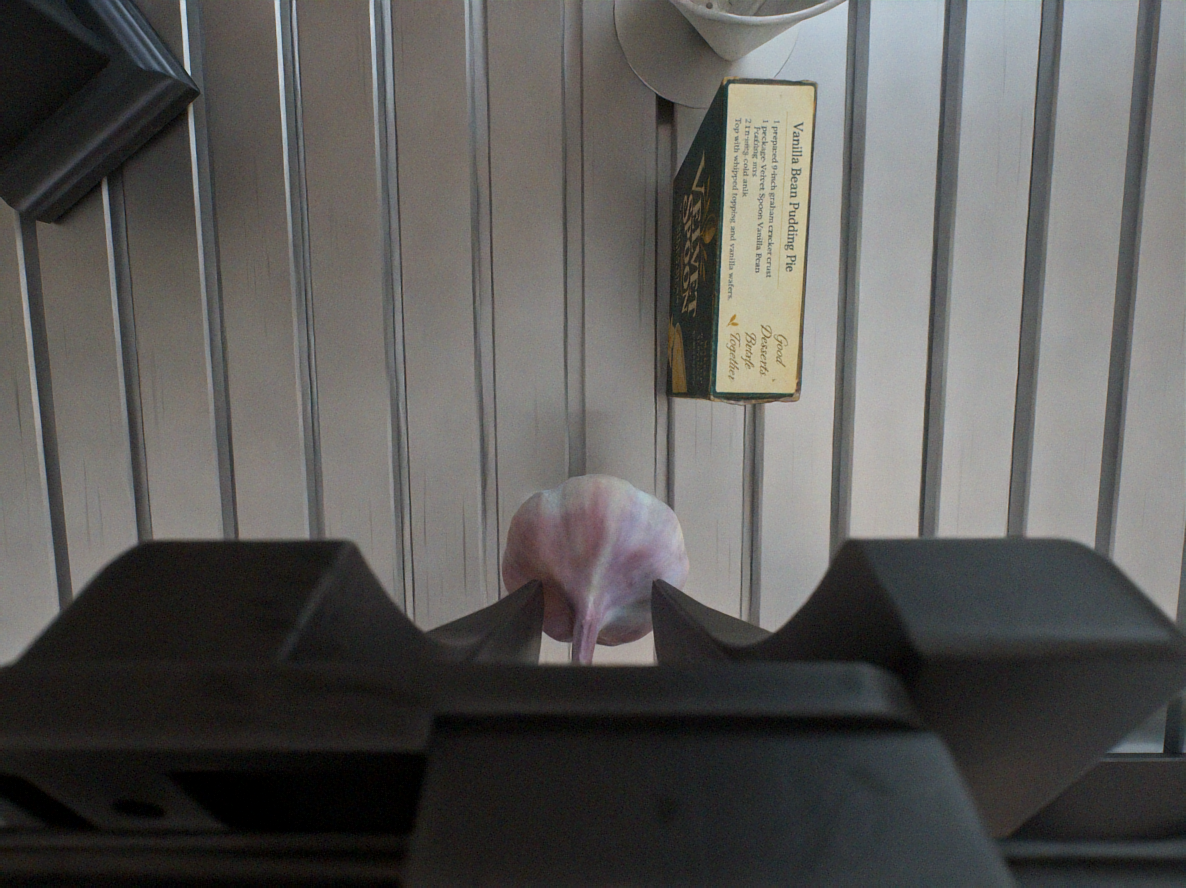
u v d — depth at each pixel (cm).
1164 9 26.0
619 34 26.1
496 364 27.8
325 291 27.6
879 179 26.8
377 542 28.8
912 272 27.2
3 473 28.6
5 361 28.1
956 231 27.0
